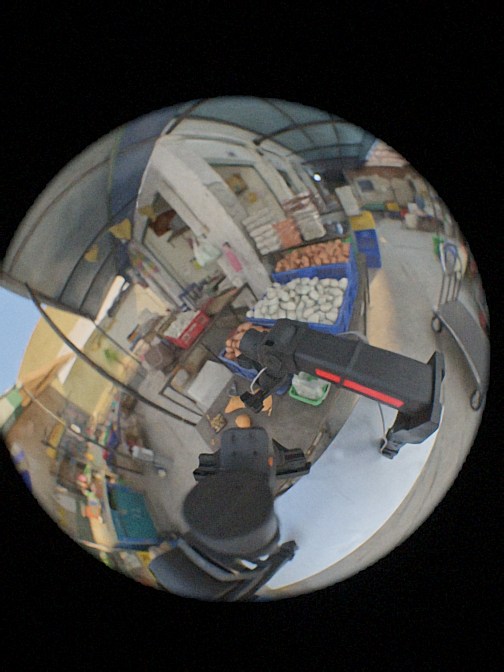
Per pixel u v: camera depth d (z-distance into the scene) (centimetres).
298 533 20.5
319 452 92.6
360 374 12.1
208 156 76.2
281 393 68.0
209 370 198.1
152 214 130.1
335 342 15.9
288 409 62.0
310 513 25.0
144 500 122.1
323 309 59.3
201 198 98.8
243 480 7.9
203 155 72.0
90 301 163.6
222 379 187.0
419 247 101.7
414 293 97.2
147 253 233.4
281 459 17.9
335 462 33.9
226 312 303.7
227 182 177.3
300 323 20.0
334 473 31.4
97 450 212.5
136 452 127.8
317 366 16.3
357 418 38.7
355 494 21.6
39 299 41.2
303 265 83.0
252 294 183.5
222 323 325.2
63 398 229.5
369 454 28.0
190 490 7.0
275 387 31.3
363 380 11.8
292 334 20.7
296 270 86.9
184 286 318.2
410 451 17.3
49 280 45.1
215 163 96.9
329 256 68.2
